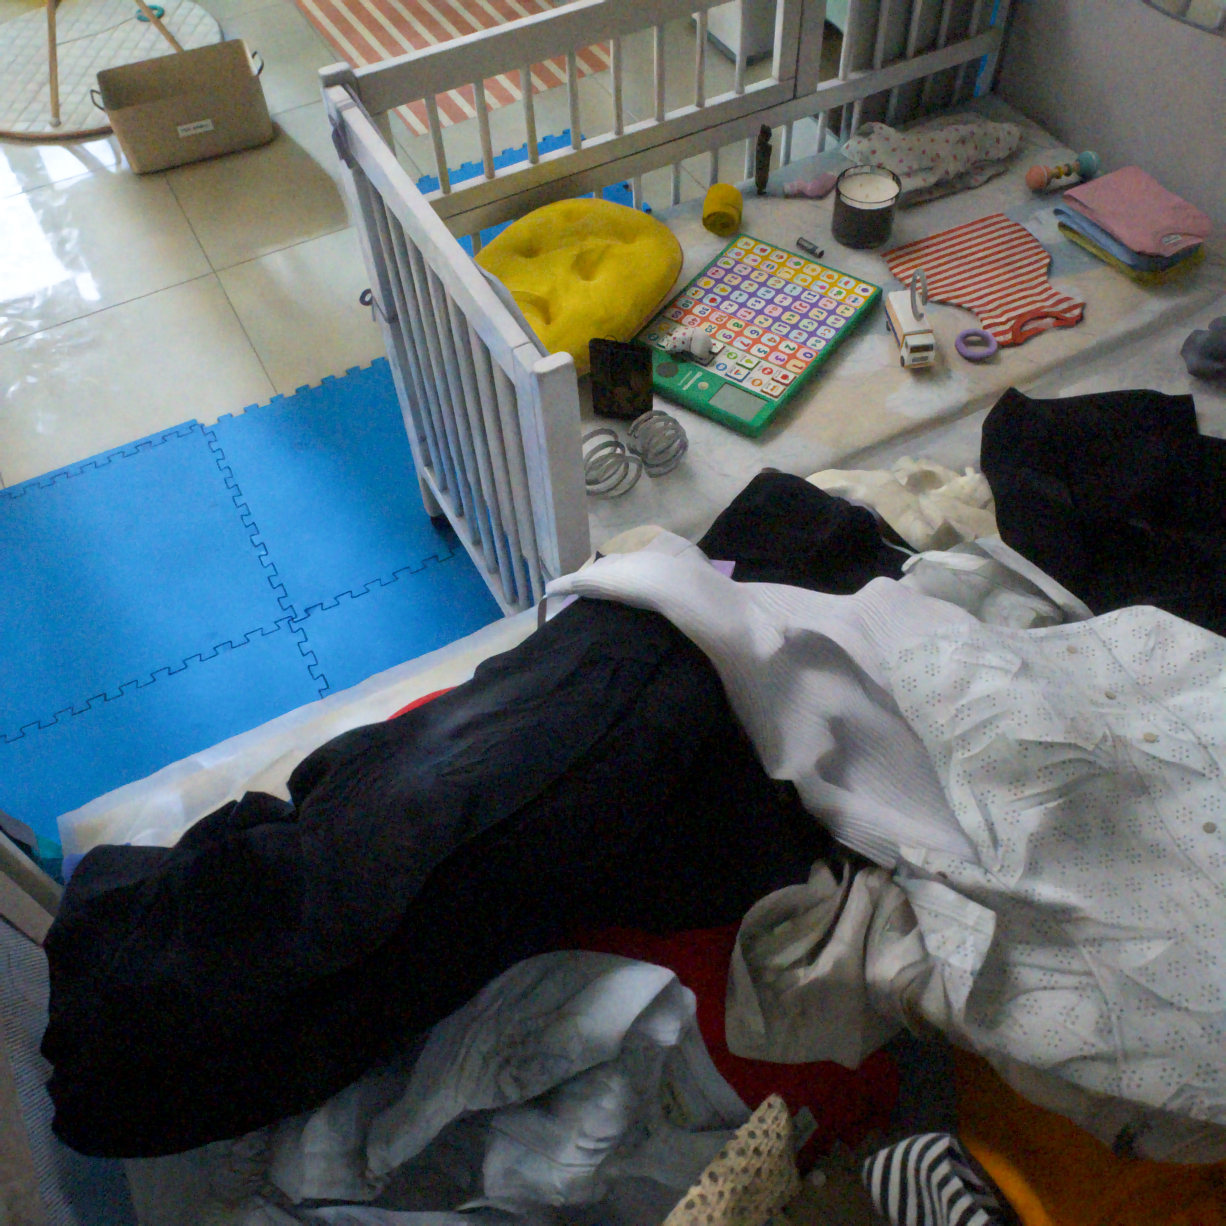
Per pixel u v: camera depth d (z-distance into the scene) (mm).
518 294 1695
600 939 989
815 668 1103
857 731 1060
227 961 989
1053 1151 948
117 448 2511
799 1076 995
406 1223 922
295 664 2157
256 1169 1017
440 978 925
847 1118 1019
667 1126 911
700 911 957
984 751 978
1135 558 1431
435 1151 985
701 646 1036
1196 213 1801
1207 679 1055
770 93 1941
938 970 935
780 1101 943
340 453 2472
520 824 931
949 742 996
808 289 1808
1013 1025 873
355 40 3492
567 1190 881
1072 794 957
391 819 962
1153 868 953
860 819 1004
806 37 1893
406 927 927
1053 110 2060
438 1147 986
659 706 992
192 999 970
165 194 3076
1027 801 958
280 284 2832
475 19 3533
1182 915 916
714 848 996
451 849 919
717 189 1928
